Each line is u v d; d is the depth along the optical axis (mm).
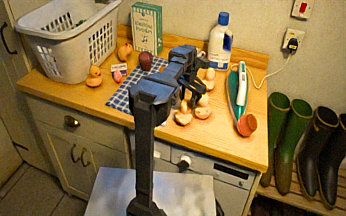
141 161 501
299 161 1346
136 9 1207
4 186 1705
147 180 518
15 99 1355
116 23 1267
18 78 1228
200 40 1296
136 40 1309
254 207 1506
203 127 907
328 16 1016
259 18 1131
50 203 1628
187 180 841
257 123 932
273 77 1261
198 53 1265
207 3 1185
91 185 1392
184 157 927
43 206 1609
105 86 1081
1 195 1652
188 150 921
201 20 1243
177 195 797
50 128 1219
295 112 1169
